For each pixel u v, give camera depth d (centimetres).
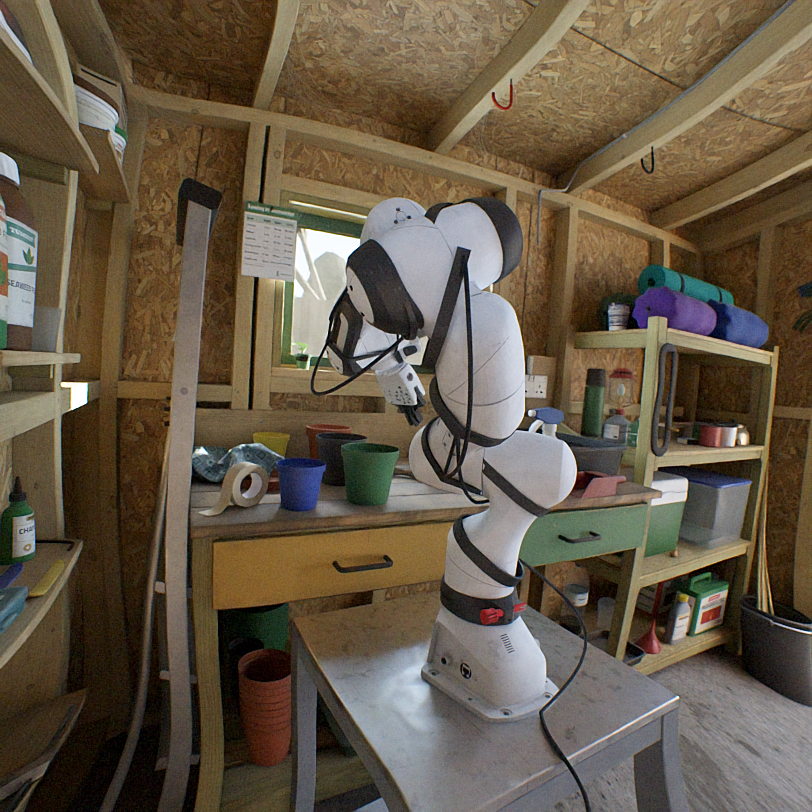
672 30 113.8
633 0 106.3
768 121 146.7
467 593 67.9
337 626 82.0
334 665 70.4
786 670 165.9
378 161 151.2
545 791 50.5
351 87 134.2
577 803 114.6
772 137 153.7
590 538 114.3
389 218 57.5
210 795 85.3
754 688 166.9
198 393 128.0
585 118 145.2
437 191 161.2
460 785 47.5
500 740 54.9
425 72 127.9
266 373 135.1
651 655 162.9
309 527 86.5
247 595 84.3
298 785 82.7
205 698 83.4
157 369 129.8
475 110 131.9
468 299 47.8
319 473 90.5
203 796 84.8
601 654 75.7
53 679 77.5
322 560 89.8
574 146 162.0
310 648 74.5
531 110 143.6
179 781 92.0
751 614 168.1
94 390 110.6
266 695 92.4
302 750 82.5
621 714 59.5
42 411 67.3
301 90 123.1
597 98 134.5
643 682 66.7
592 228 192.6
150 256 126.3
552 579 200.0
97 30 98.6
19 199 53.8
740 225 198.1
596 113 141.9
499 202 52.2
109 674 125.0
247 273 129.3
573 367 194.3
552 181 181.9
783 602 183.1
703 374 222.9
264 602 85.7
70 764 115.3
